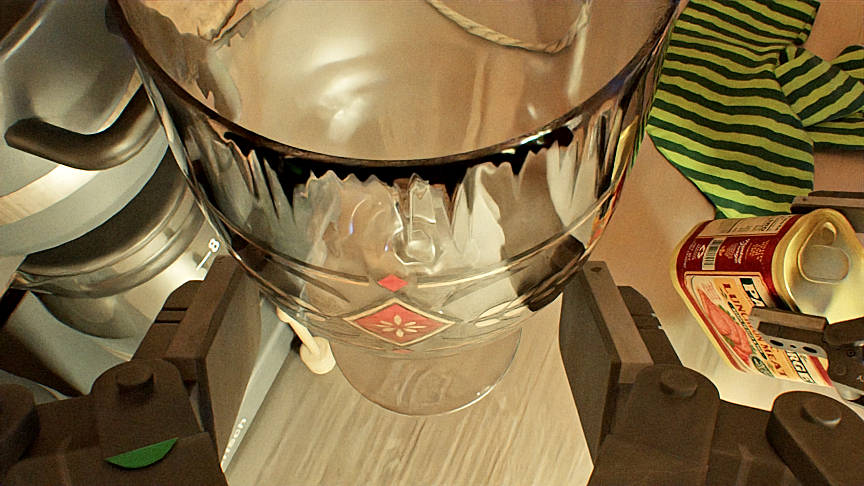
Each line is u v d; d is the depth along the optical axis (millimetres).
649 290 518
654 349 125
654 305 514
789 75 554
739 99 559
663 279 521
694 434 98
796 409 104
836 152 557
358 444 482
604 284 136
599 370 121
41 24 224
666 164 558
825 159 555
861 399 337
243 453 482
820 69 555
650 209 543
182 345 115
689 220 539
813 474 94
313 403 494
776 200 535
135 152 237
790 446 99
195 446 86
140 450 86
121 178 290
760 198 537
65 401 108
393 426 486
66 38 235
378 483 472
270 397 496
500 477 471
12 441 95
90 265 341
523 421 485
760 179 541
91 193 282
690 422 100
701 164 553
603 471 85
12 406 99
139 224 347
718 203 538
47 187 264
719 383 490
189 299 135
